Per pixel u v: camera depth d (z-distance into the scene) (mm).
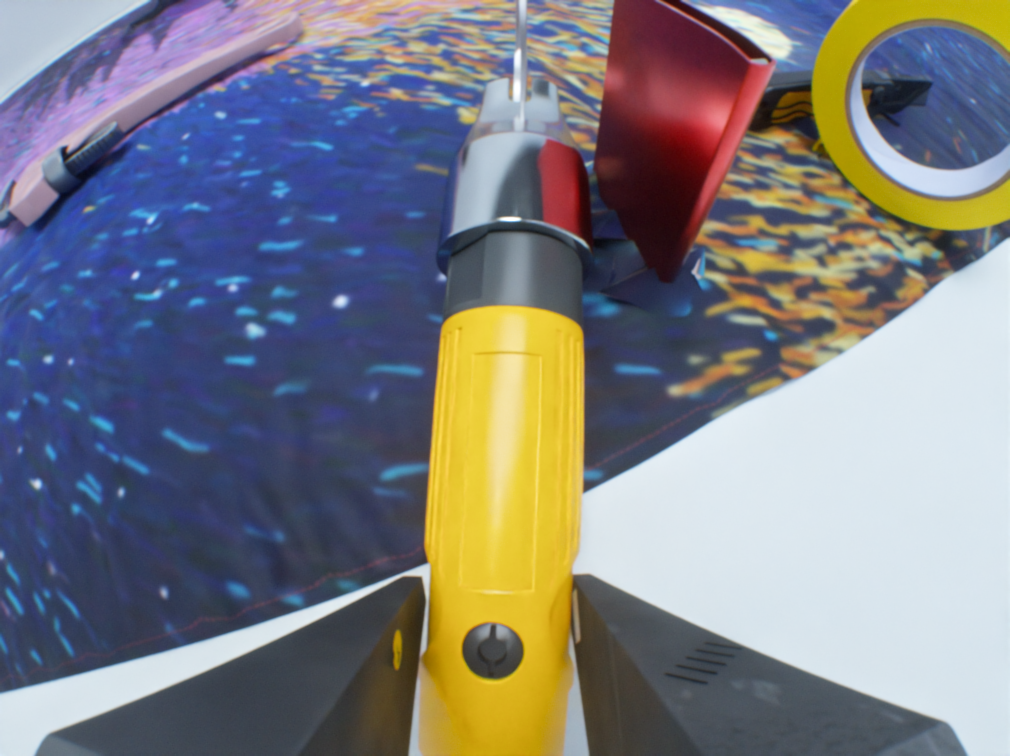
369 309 170
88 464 154
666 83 105
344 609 80
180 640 128
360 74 228
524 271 114
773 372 145
